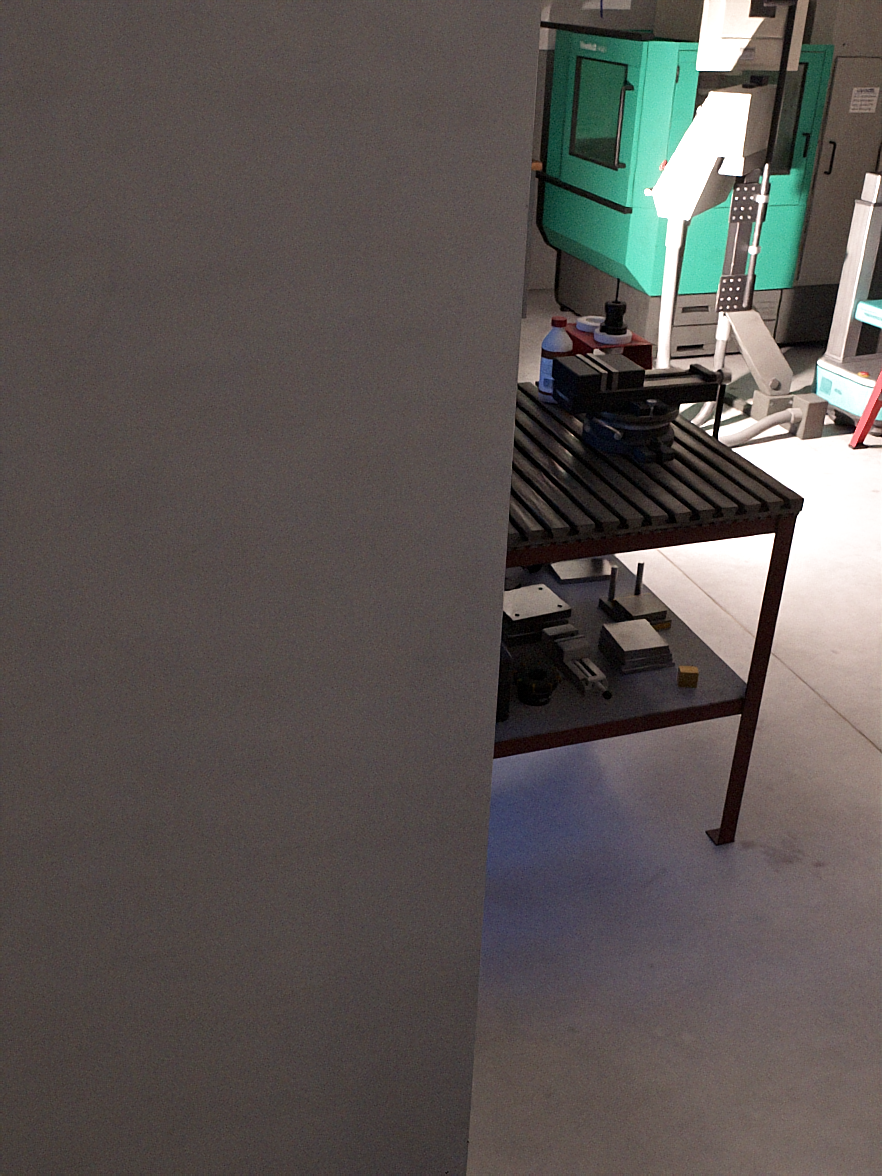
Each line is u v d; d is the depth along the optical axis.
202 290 0.644
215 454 0.691
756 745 2.952
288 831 0.844
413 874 0.905
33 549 0.682
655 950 2.318
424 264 0.679
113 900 0.822
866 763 2.898
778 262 5.784
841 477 4.580
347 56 0.612
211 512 0.708
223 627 0.748
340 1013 0.951
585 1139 1.937
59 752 0.752
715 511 2.189
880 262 4.970
